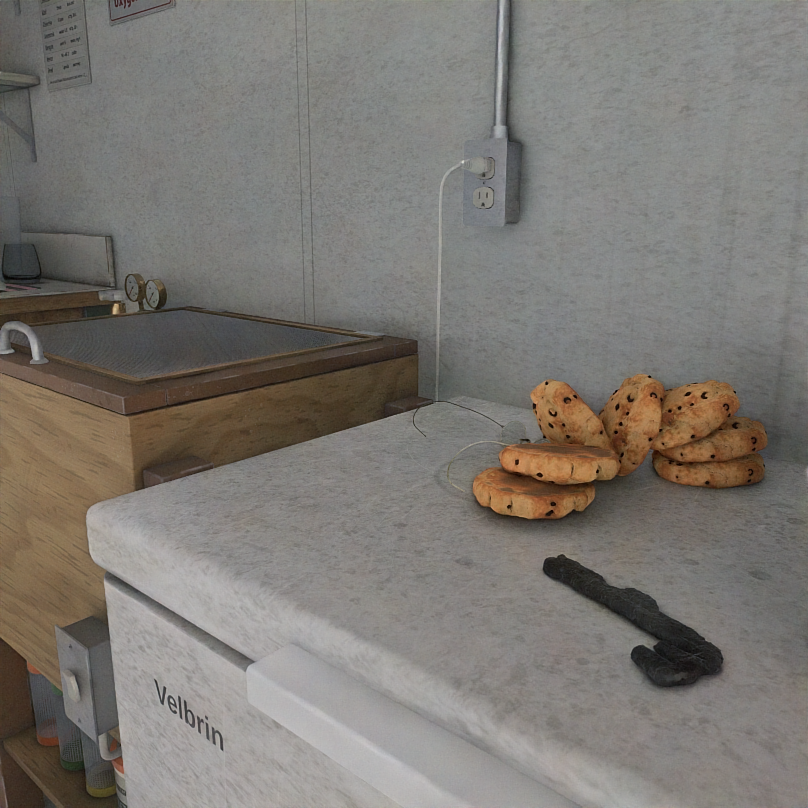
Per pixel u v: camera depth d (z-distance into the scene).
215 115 1.468
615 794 0.329
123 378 0.838
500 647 0.427
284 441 0.947
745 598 0.481
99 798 1.210
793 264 0.846
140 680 0.626
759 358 0.888
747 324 0.890
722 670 0.406
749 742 0.352
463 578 0.506
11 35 1.957
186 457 0.843
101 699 0.882
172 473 0.792
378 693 0.417
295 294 1.410
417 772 0.359
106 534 0.609
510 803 0.341
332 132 1.272
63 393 0.864
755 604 0.474
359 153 1.241
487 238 1.107
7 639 1.162
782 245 0.850
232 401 0.878
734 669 0.407
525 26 1.006
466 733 0.379
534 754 0.354
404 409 1.054
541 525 0.591
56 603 1.004
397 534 0.574
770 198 0.849
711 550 0.548
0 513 1.081
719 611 0.466
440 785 0.351
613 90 0.944
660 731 0.359
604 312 1.007
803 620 0.456
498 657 0.418
